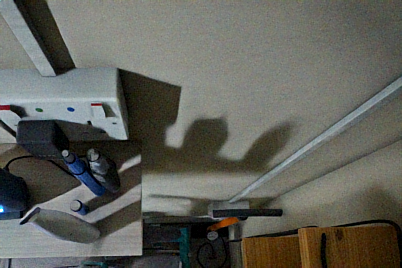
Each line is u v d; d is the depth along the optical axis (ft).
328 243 1.201
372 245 1.200
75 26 0.638
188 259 3.193
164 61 0.761
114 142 1.288
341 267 1.182
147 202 2.900
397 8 0.608
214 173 1.869
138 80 0.843
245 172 1.860
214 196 2.655
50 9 0.592
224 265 4.399
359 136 1.300
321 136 1.260
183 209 3.430
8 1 0.540
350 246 1.199
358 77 0.850
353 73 0.830
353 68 0.807
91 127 0.927
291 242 2.051
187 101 0.966
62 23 0.629
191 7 0.595
